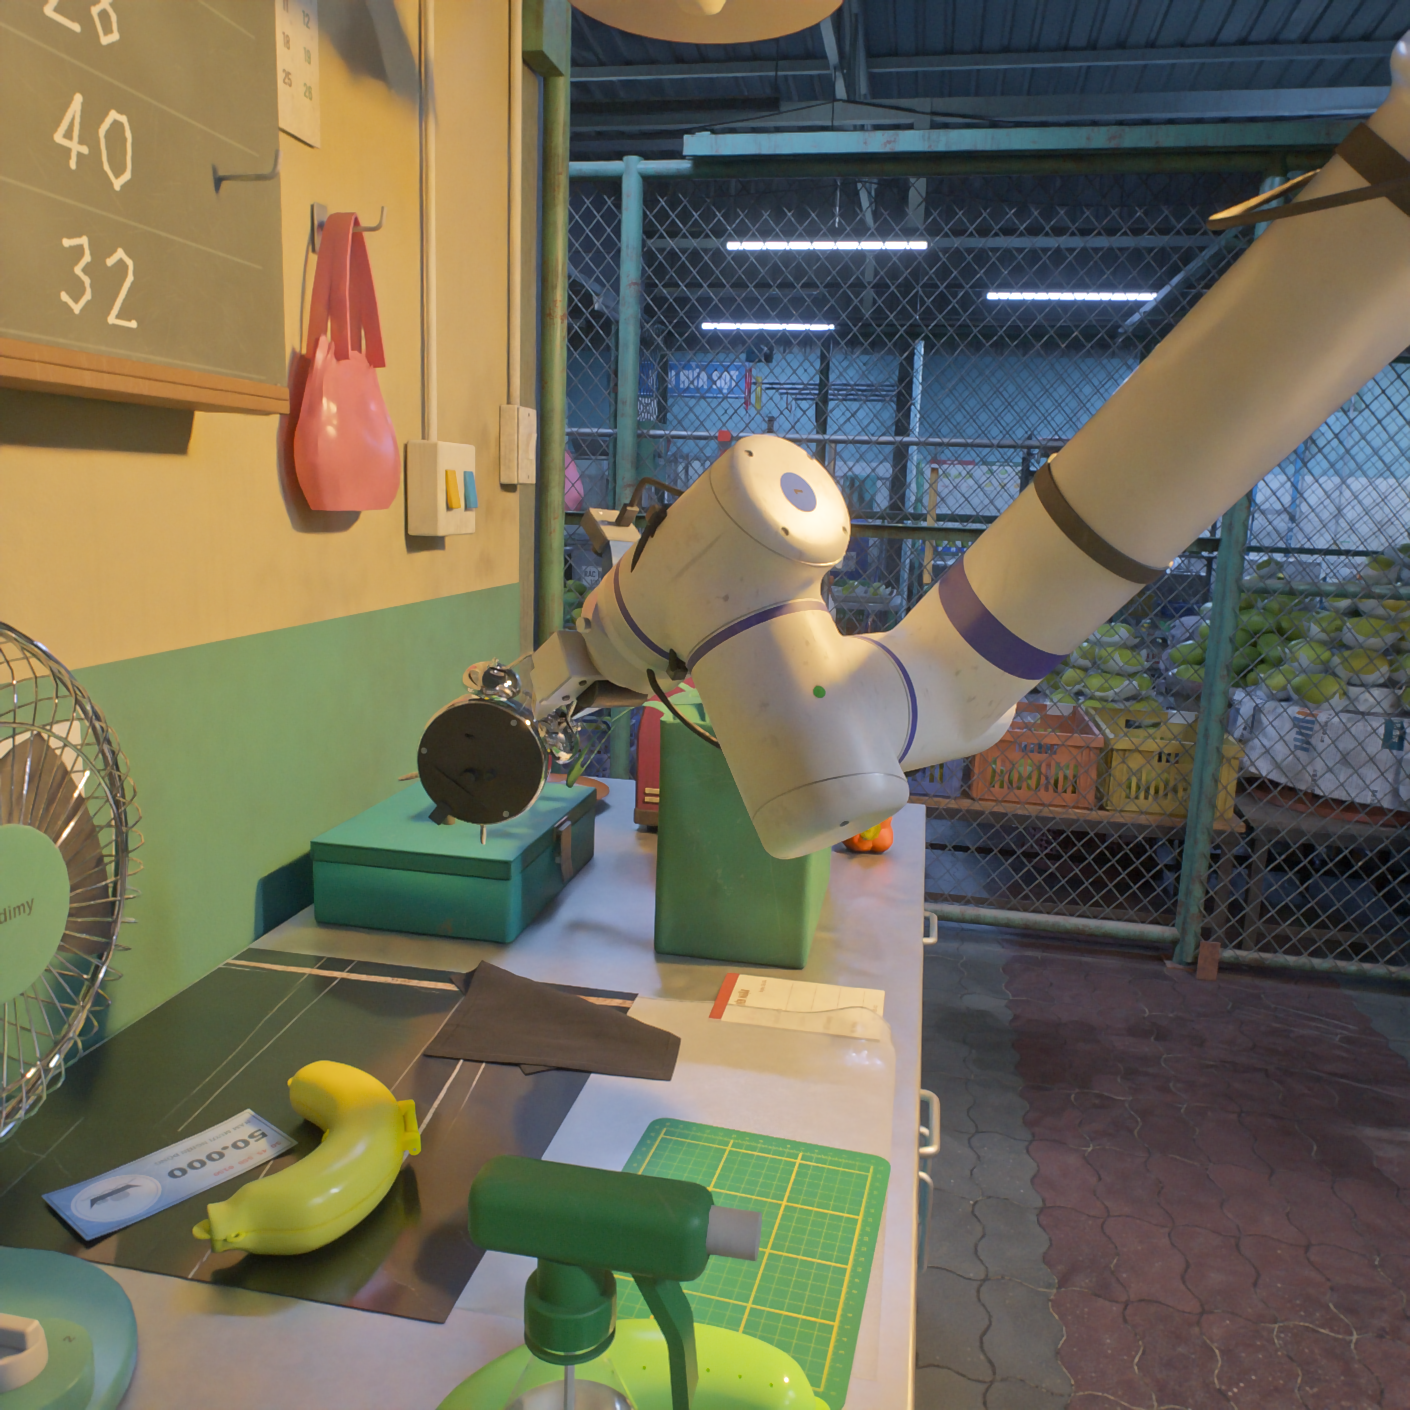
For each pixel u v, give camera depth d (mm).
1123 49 8152
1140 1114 2407
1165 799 3362
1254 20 7696
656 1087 889
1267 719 2975
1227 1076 2583
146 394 840
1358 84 8503
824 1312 647
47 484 875
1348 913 3671
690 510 720
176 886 1062
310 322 1202
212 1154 778
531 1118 838
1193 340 630
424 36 1416
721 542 702
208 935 1116
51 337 842
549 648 844
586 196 4937
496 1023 978
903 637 783
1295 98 6662
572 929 1202
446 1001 1022
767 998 1047
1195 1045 2727
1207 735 3035
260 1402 573
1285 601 3991
